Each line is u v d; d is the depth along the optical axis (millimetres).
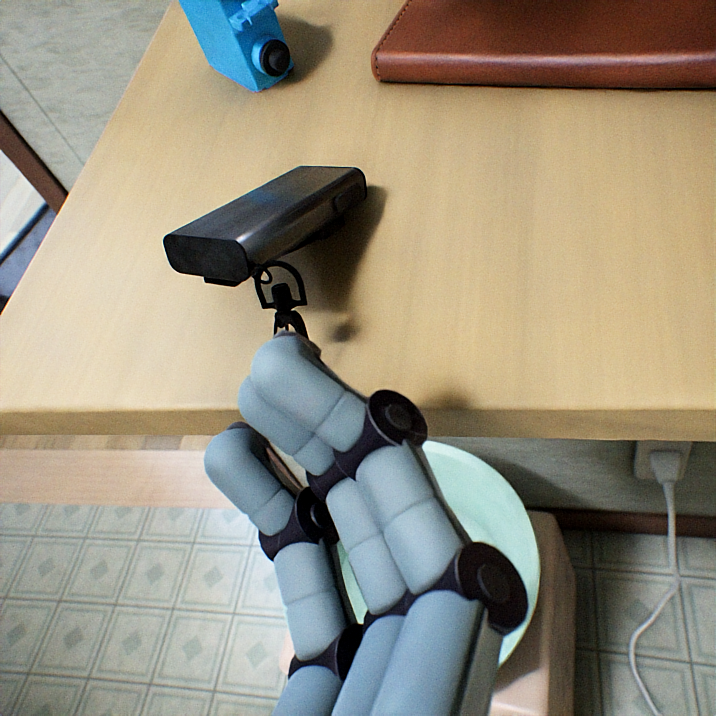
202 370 197
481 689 98
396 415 125
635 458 723
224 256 171
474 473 689
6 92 452
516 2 242
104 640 1007
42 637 1036
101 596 1049
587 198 197
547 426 170
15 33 416
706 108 205
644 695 795
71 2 393
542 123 221
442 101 242
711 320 164
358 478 124
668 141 202
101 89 438
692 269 174
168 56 313
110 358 210
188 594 1013
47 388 209
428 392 173
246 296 211
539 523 726
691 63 204
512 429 174
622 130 210
